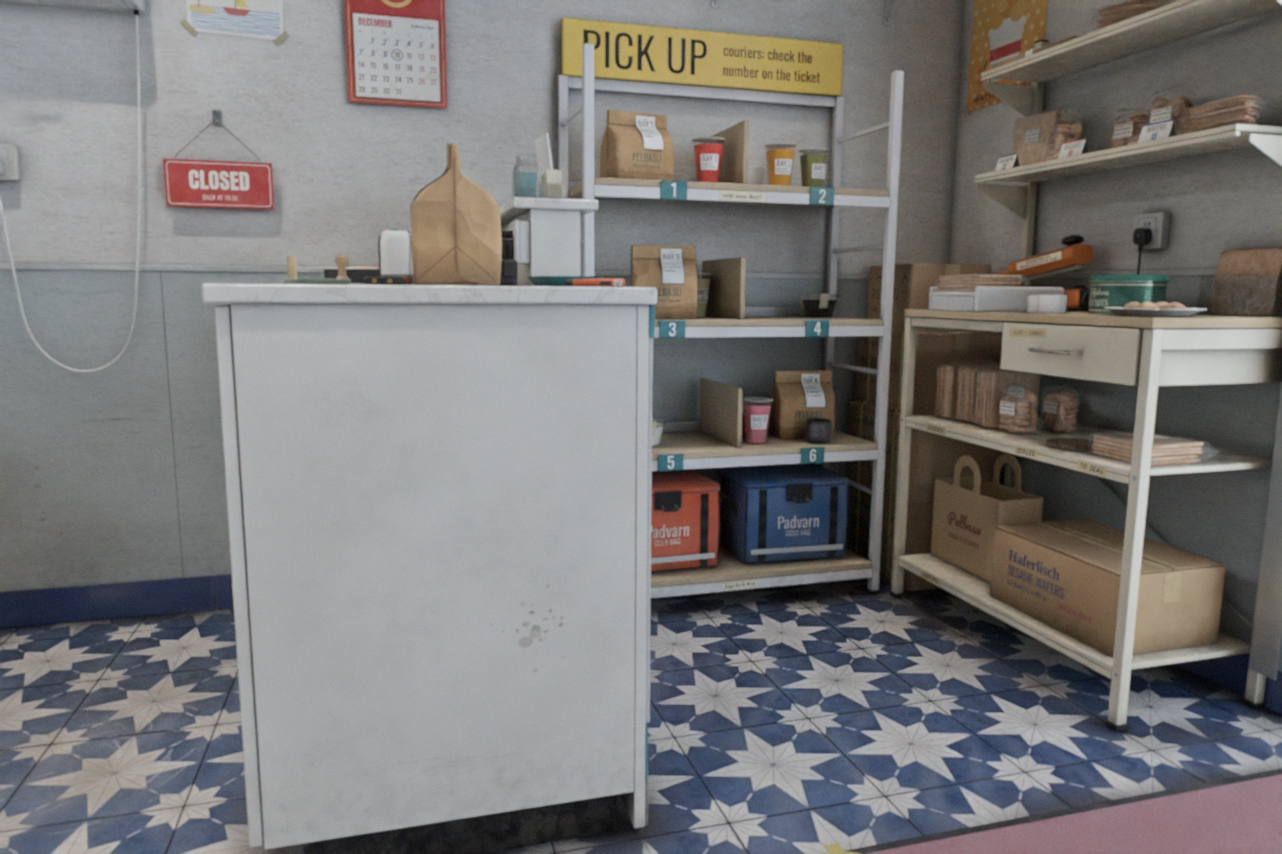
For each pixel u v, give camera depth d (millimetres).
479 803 1353
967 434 2240
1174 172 2095
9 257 2161
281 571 1222
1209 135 1758
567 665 1361
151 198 2267
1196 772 1651
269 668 1236
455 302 1225
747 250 2741
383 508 1248
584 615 1356
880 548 2601
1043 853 1401
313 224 2384
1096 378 1811
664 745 1737
